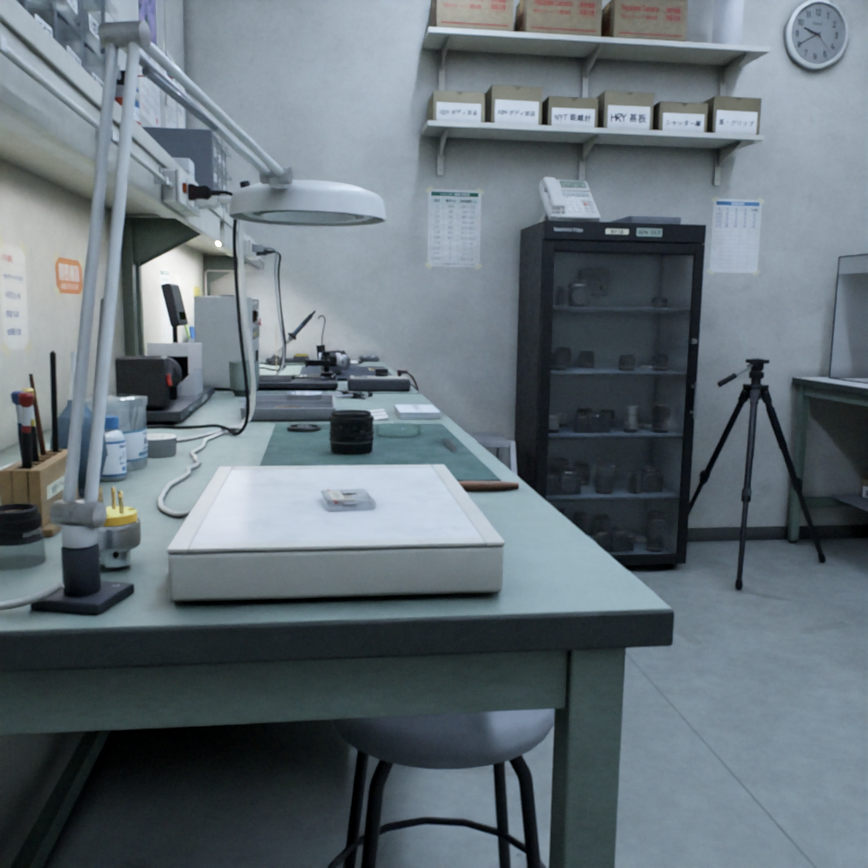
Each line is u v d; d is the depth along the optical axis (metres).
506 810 1.320
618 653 0.598
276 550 0.577
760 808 1.711
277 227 3.283
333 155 3.271
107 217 1.762
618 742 0.609
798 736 2.006
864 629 2.696
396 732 1.028
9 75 0.614
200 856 1.536
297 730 1.999
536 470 3.145
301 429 1.377
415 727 1.035
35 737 1.474
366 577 0.587
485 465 1.104
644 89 3.390
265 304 3.320
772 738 1.994
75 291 1.527
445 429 1.430
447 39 3.111
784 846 1.590
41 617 0.554
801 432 3.623
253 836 1.596
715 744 1.963
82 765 1.499
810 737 2.002
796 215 3.550
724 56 3.280
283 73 3.204
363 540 0.594
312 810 1.682
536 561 0.694
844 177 3.553
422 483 0.794
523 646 0.577
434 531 0.623
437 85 3.284
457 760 1.009
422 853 1.554
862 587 3.113
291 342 3.355
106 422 0.975
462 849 1.567
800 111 3.487
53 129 0.715
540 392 3.093
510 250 3.415
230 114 3.201
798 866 1.533
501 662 0.594
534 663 0.598
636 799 1.736
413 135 3.299
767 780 1.814
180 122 3.038
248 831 1.611
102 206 0.594
